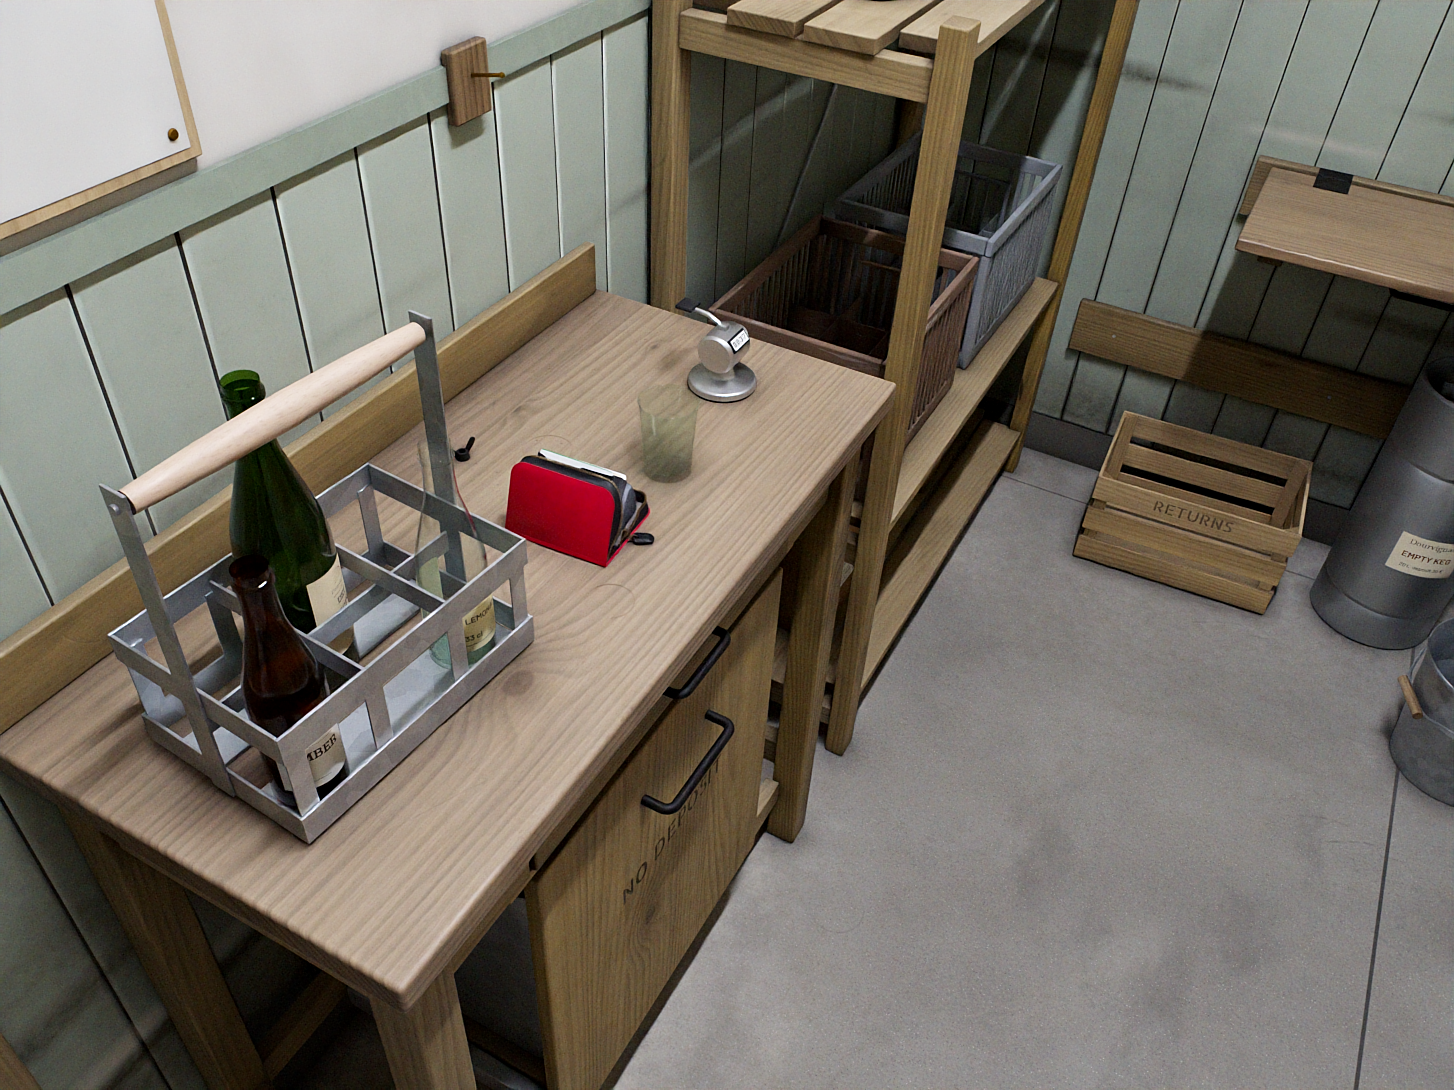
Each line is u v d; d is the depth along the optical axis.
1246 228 1.994
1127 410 2.688
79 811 0.935
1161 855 1.987
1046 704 2.236
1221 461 2.648
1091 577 2.518
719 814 1.550
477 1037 1.504
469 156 1.273
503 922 1.276
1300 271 2.337
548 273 1.458
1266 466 2.538
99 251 0.909
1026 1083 1.683
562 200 1.460
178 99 0.922
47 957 1.130
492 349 1.401
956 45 1.310
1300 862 1.989
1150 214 2.414
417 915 0.861
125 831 0.908
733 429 1.344
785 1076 1.675
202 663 1.038
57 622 0.978
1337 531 2.606
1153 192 2.387
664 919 1.492
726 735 1.320
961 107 1.370
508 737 0.990
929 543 2.393
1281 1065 1.719
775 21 1.397
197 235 0.993
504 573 0.984
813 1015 1.746
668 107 1.531
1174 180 2.354
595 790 1.115
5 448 0.904
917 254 1.478
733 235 1.940
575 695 1.029
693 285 1.872
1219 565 2.418
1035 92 2.387
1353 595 2.358
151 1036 1.314
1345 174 2.190
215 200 0.989
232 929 1.379
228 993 1.295
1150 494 2.392
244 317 1.071
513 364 1.427
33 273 0.867
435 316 1.317
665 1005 1.748
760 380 1.424
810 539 1.550
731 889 1.902
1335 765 2.153
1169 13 2.190
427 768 0.962
